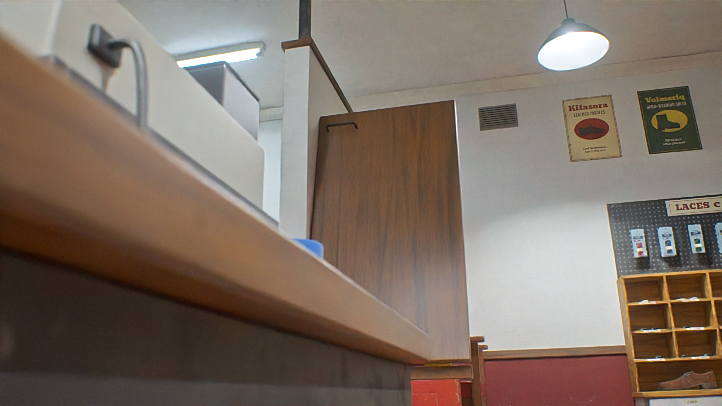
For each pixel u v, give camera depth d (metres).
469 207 3.517
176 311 0.236
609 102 3.499
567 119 3.531
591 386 3.048
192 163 0.464
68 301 0.177
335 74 3.608
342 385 0.462
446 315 1.731
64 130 0.143
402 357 0.653
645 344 3.021
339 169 2.075
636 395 2.864
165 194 0.186
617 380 3.025
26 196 0.129
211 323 0.264
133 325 0.208
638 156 3.361
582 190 3.381
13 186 0.126
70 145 0.144
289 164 2.041
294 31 3.173
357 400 0.503
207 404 0.253
